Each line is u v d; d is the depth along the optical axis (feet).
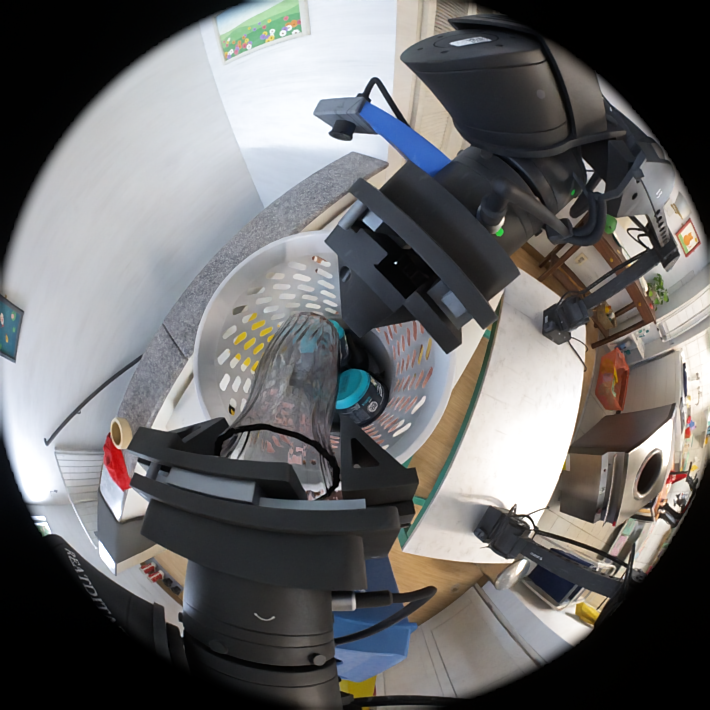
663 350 1.729
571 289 3.839
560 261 3.472
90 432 2.654
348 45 0.619
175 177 2.387
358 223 0.315
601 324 3.607
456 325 0.292
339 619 1.144
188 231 3.583
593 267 3.359
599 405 3.760
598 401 3.792
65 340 1.582
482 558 1.338
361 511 0.175
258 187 4.235
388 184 0.238
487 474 1.590
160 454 0.205
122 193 1.568
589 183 0.222
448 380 0.695
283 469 0.215
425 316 0.265
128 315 3.205
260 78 1.208
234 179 3.629
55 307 1.118
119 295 2.745
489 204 0.170
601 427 3.103
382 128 0.278
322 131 2.074
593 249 3.023
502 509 1.419
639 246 1.599
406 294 0.317
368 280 0.311
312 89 1.380
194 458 0.212
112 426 1.237
